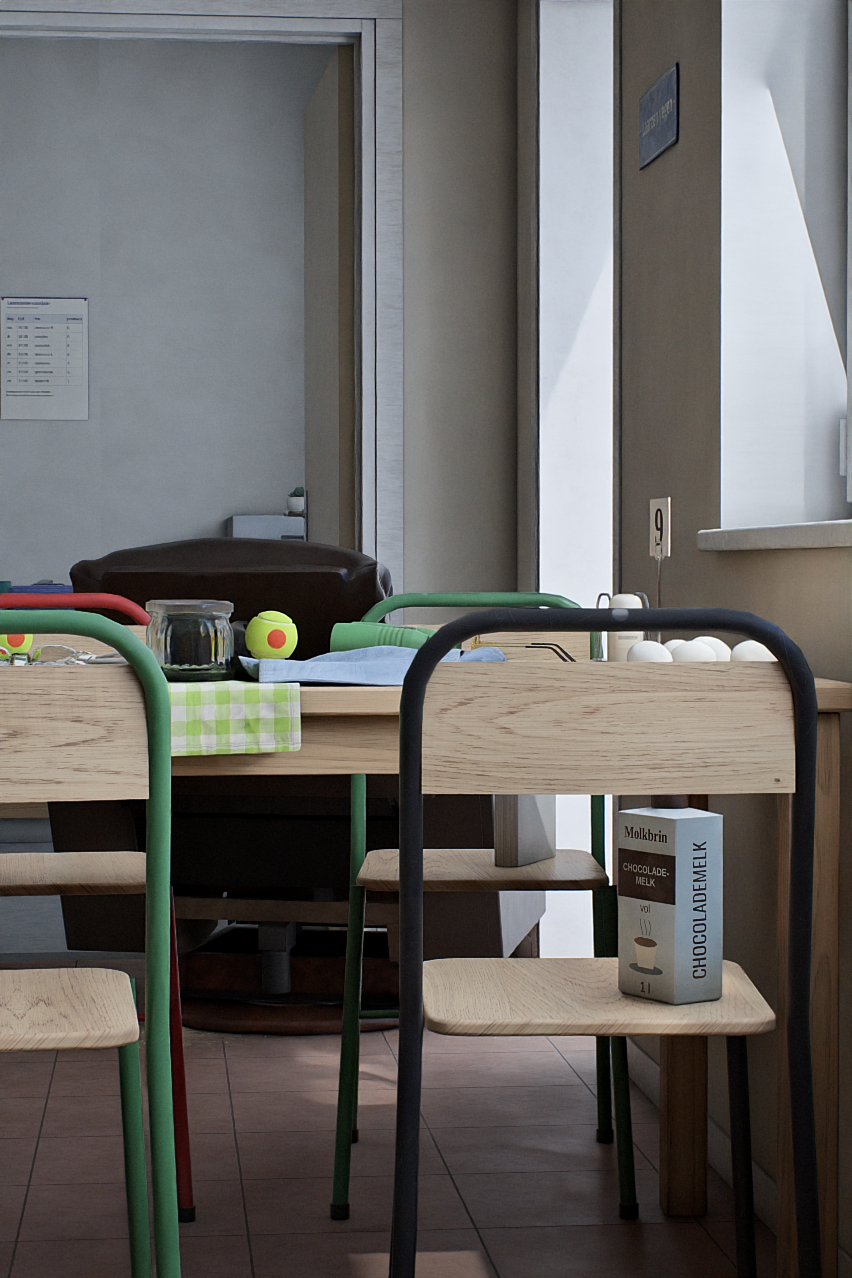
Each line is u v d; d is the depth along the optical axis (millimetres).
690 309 3836
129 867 3544
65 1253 3220
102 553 8698
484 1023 2341
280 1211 3430
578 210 5361
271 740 2638
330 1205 3392
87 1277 3111
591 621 2271
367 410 5677
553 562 5375
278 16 5631
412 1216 2313
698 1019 2347
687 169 3854
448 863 3588
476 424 5703
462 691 2287
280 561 4461
